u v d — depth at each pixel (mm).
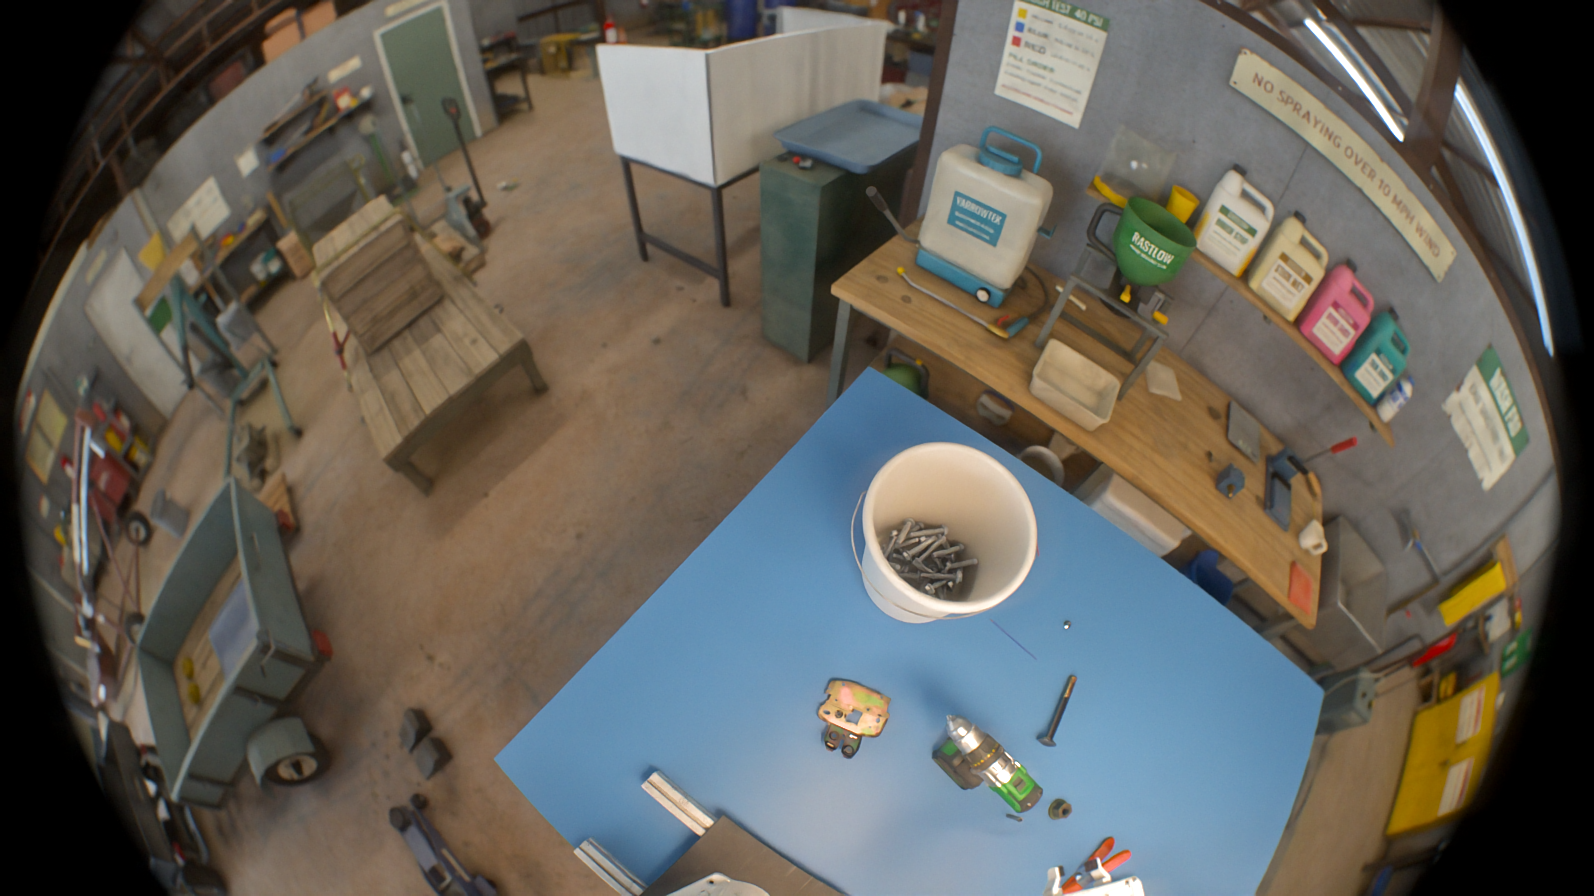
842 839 670
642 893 556
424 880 954
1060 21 928
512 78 6574
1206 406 1263
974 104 1333
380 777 1187
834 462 1117
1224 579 1351
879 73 2390
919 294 1463
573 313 2678
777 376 2426
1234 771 626
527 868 1116
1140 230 915
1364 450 873
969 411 2015
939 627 906
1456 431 435
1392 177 392
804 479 1091
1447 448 491
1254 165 796
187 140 1213
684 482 2085
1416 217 369
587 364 2453
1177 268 921
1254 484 1091
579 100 5125
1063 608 918
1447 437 485
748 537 1010
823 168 1727
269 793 729
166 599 766
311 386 2363
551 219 3303
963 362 1324
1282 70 530
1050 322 1269
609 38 4650
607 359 2473
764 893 569
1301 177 687
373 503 1925
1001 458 1132
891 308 1420
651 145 2068
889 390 1239
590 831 648
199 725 660
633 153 2210
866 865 637
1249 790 580
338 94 2665
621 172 3713
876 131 1982
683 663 857
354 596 1638
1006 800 549
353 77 2748
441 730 1383
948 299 1457
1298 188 715
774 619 914
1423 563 658
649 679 835
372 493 1956
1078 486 1345
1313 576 891
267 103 1976
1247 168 820
